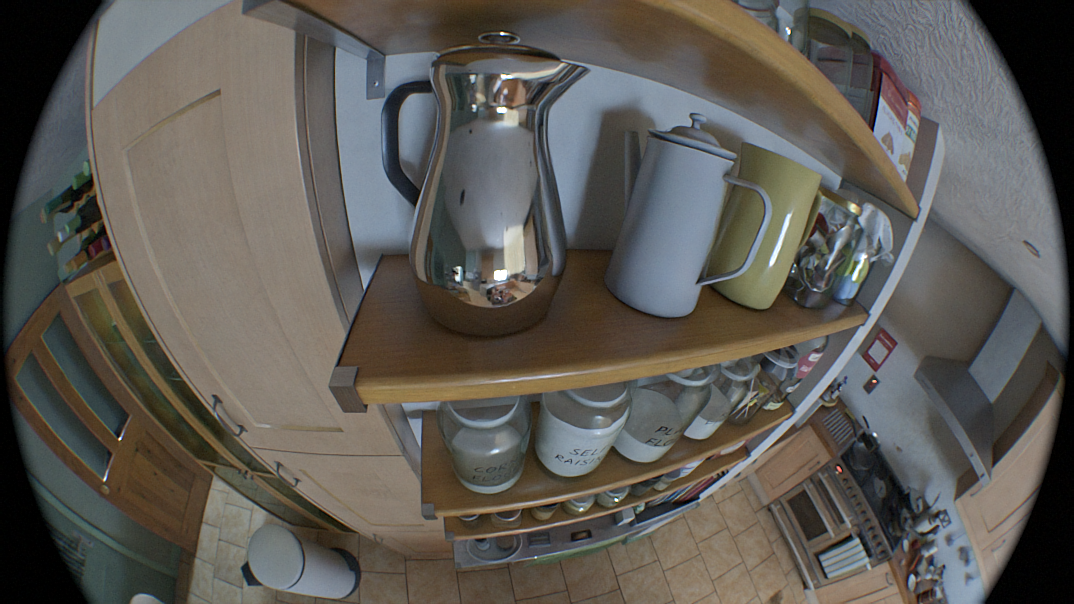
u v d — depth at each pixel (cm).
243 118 14.5
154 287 18.4
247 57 11.1
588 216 39.1
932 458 57.7
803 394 59.6
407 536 98.7
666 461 51.8
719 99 26.7
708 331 29.0
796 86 11.7
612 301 31.7
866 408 125.9
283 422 40.3
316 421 41.6
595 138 32.5
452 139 17.5
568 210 38.0
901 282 99.9
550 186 21.0
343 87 22.2
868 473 96.3
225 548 90.5
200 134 13.3
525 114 17.0
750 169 27.2
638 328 28.3
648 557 149.1
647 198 25.9
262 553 69.8
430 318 26.6
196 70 8.7
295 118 16.8
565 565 146.3
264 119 15.6
